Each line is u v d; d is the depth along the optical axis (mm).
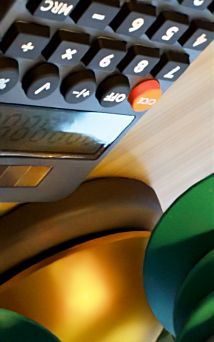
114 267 234
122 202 242
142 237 244
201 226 101
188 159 264
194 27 177
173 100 225
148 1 163
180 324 103
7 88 162
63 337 229
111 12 157
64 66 170
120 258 236
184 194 101
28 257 235
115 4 156
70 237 237
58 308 228
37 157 198
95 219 238
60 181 214
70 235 236
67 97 175
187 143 254
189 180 280
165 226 103
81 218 235
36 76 165
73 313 228
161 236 104
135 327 241
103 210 238
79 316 229
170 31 172
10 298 230
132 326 240
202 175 282
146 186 256
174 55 184
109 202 239
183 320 102
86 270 230
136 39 173
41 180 209
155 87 190
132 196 245
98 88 183
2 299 230
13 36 150
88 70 175
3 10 147
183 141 251
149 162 253
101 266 232
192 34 177
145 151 245
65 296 228
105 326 233
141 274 240
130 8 160
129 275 237
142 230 258
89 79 174
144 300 241
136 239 241
